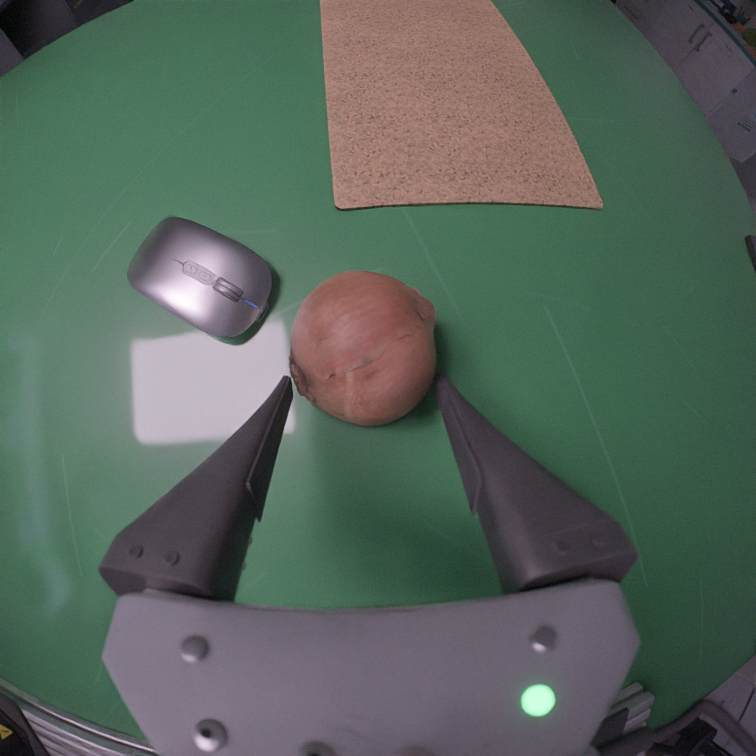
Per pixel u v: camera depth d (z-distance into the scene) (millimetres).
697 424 223
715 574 206
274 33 259
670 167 261
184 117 238
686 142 273
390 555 201
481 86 253
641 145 262
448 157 237
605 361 225
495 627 57
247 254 204
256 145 235
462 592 199
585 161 247
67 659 167
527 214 237
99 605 181
